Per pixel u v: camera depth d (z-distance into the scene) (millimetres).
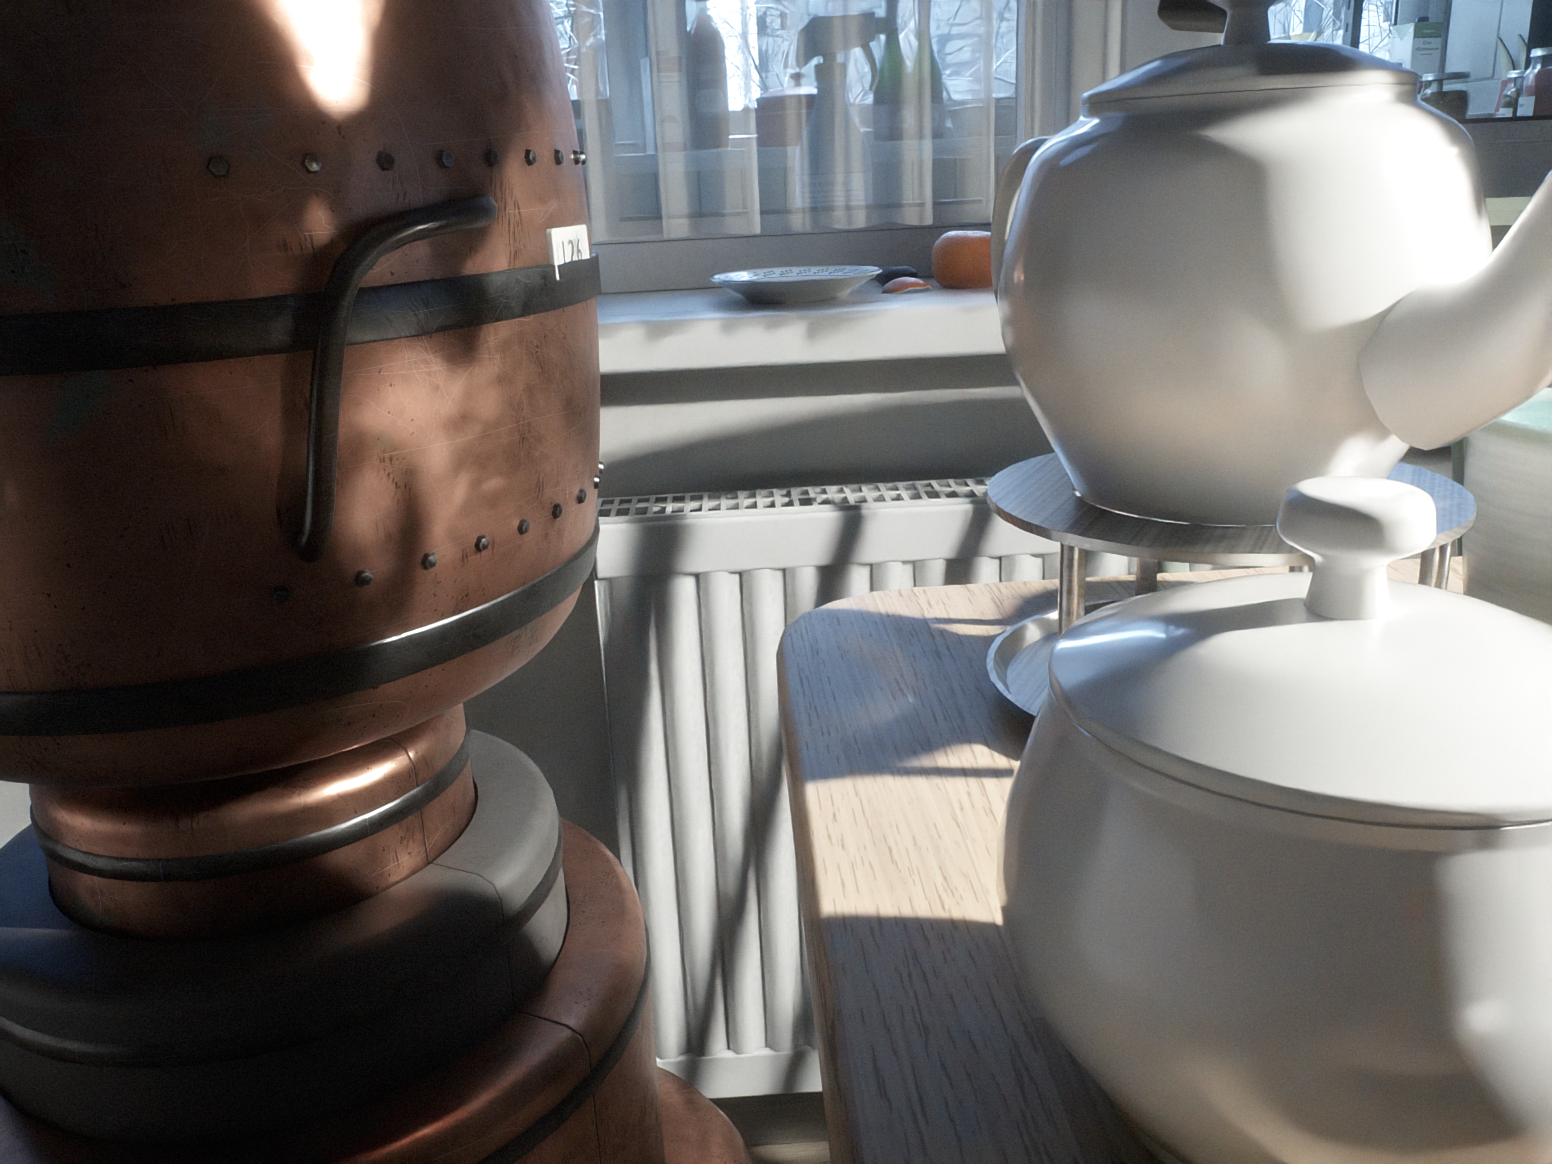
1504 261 260
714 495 1008
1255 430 297
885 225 1178
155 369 434
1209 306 285
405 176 470
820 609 460
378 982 581
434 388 494
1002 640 400
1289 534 184
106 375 430
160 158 419
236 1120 571
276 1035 562
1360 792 155
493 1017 637
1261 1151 169
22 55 402
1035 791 196
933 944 259
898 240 1183
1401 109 289
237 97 427
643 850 1030
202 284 432
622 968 686
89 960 577
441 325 488
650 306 1053
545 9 563
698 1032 1085
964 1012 238
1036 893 190
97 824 580
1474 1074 154
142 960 575
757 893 1052
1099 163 300
